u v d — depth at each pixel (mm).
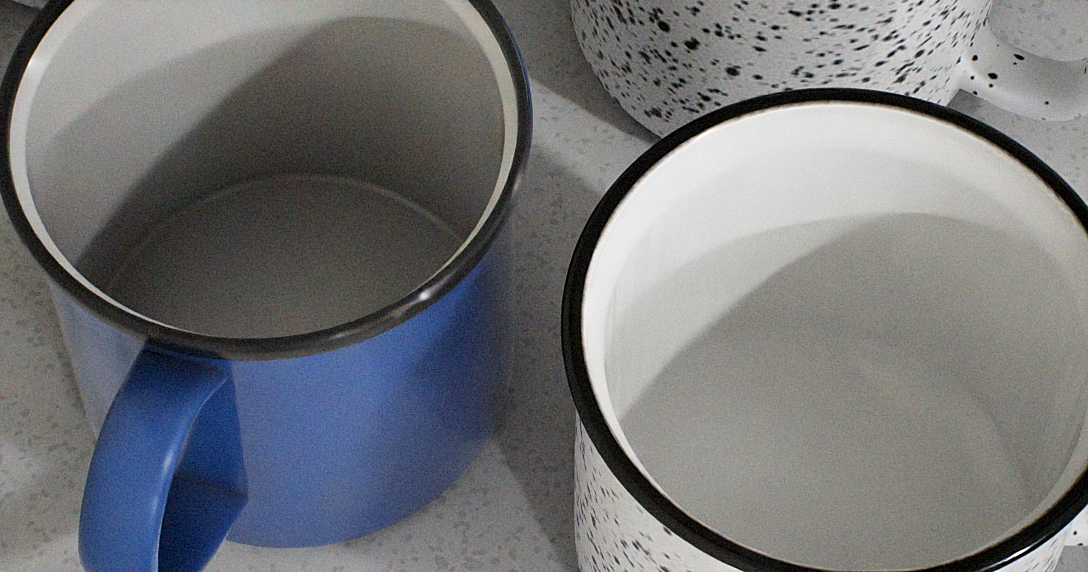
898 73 499
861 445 487
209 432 442
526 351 503
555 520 485
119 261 506
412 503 478
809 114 440
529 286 511
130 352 429
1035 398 459
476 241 421
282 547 477
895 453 487
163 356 423
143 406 414
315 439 444
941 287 468
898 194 452
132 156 489
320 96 496
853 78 494
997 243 447
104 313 413
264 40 481
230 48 481
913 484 483
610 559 439
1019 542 397
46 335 504
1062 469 437
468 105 469
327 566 480
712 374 493
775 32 481
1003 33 544
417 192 512
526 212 519
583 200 521
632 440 484
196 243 511
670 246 449
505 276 456
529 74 537
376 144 505
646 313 460
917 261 466
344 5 470
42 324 505
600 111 532
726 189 447
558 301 509
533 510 486
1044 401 455
